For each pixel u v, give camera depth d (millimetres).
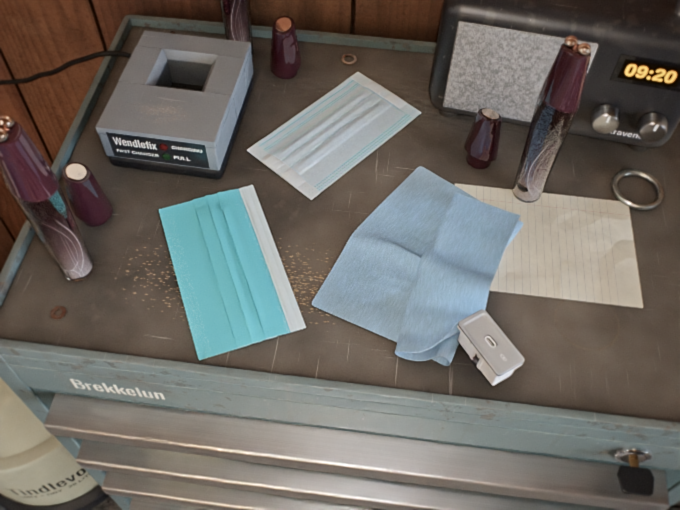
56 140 1104
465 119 771
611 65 653
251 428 651
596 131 702
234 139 736
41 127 1082
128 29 849
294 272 652
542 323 626
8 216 1302
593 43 638
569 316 630
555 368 600
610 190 716
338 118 766
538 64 669
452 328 577
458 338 594
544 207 701
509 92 705
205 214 685
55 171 706
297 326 619
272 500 814
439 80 720
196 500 812
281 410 629
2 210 1288
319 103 781
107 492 829
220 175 705
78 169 633
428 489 723
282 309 628
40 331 612
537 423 581
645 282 652
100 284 641
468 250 665
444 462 636
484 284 617
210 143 663
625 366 602
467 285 620
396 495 719
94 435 651
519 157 740
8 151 499
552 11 638
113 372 606
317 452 639
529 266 660
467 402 571
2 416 1117
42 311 624
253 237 673
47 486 1278
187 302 630
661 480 629
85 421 652
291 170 720
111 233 675
